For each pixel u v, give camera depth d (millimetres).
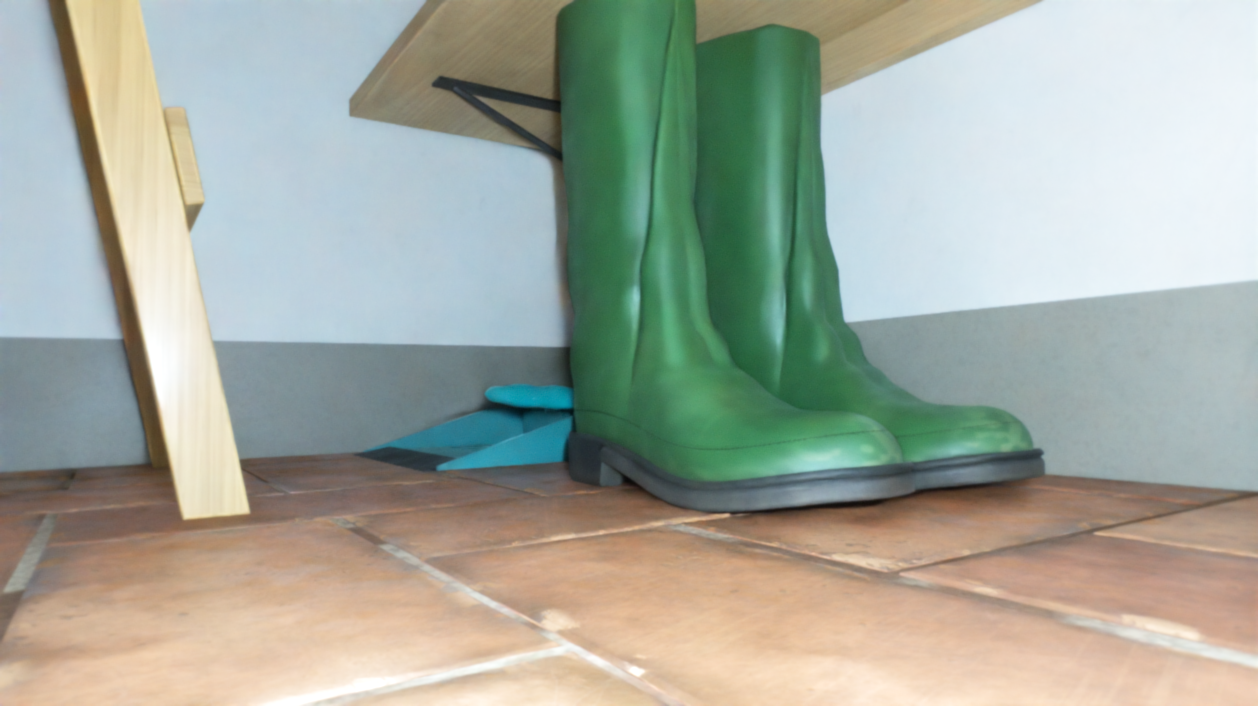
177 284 440
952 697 173
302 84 914
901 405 525
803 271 602
